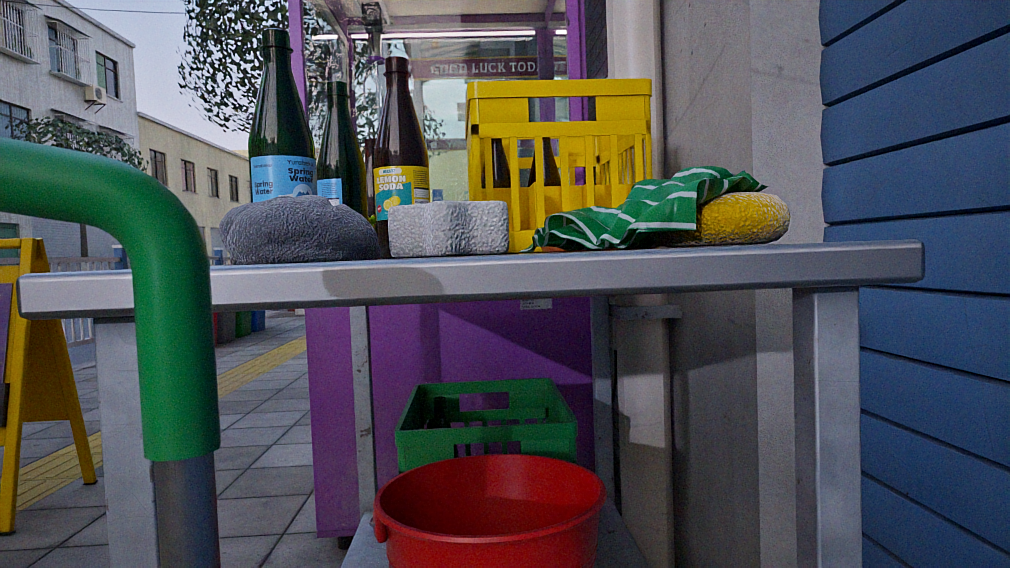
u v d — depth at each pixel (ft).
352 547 3.947
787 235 3.152
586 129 3.293
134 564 1.498
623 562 3.626
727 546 3.659
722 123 3.479
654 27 4.265
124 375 1.477
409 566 2.332
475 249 1.863
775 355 3.177
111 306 1.372
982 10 2.129
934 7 2.345
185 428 0.793
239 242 1.659
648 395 4.348
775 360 3.179
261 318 23.732
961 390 2.296
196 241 0.807
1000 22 2.067
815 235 3.160
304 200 1.730
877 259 1.456
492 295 1.417
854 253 1.452
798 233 3.155
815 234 3.159
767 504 3.211
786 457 3.205
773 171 3.134
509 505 3.044
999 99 2.078
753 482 3.270
